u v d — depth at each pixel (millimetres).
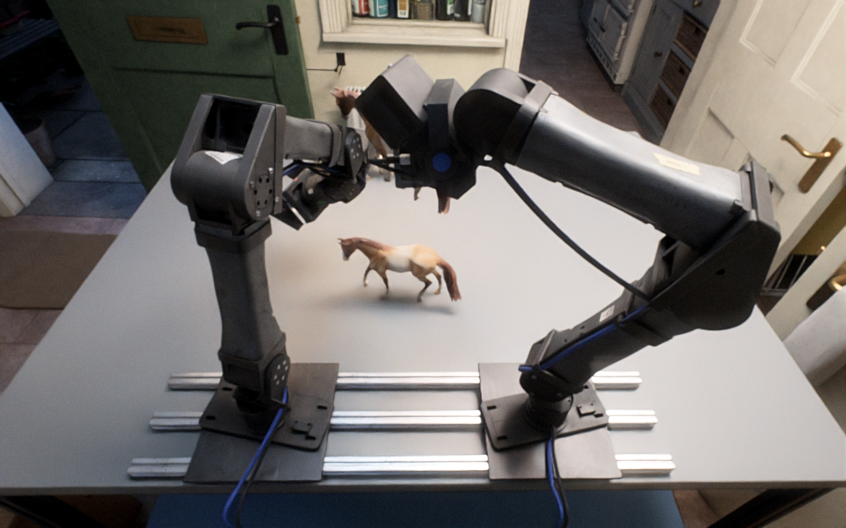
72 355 771
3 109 2165
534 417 651
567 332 568
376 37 1583
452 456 645
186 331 813
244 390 622
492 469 627
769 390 756
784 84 1295
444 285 909
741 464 667
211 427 650
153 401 715
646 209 370
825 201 1167
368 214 1066
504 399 693
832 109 1136
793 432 704
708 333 839
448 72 1698
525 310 868
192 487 630
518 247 996
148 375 748
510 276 932
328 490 647
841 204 1617
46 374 744
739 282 359
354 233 1016
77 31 1514
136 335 804
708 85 1666
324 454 637
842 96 1114
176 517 1100
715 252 348
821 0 1179
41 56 3382
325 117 1840
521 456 641
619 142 366
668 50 2771
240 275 498
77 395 719
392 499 1141
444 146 407
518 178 1190
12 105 2412
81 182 2461
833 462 672
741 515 874
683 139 1823
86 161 2613
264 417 620
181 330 814
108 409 704
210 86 1625
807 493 723
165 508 1114
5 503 702
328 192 751
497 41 1583
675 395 745
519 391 714
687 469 660
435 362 779
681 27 2651
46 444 662
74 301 856
